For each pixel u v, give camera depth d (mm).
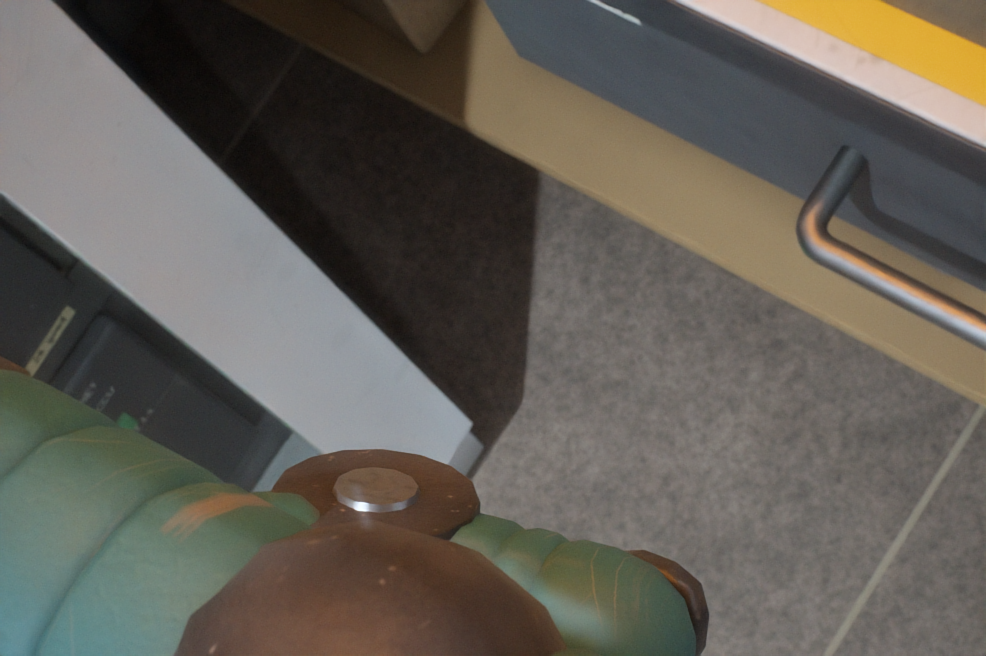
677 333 1531
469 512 149
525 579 144
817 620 1432
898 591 1423
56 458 108
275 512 109
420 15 1437
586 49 769
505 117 1434
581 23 745
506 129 1431
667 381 1521
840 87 620
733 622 1448
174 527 105
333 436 1293
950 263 738
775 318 1513
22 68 924
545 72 1437
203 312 1120
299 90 1694
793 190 772
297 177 1668
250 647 98
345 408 1289
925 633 1408
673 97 758
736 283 1530
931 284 1307
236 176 1685
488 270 1592
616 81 783
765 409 1492
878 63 615
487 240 1601
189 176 1056
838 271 682
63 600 104
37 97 940
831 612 1431
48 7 919
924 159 660
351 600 98
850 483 1457
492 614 100
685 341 1527
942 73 608
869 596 1427
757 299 1521
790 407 1487
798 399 1488
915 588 1420
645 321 1541
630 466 1507
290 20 1511
